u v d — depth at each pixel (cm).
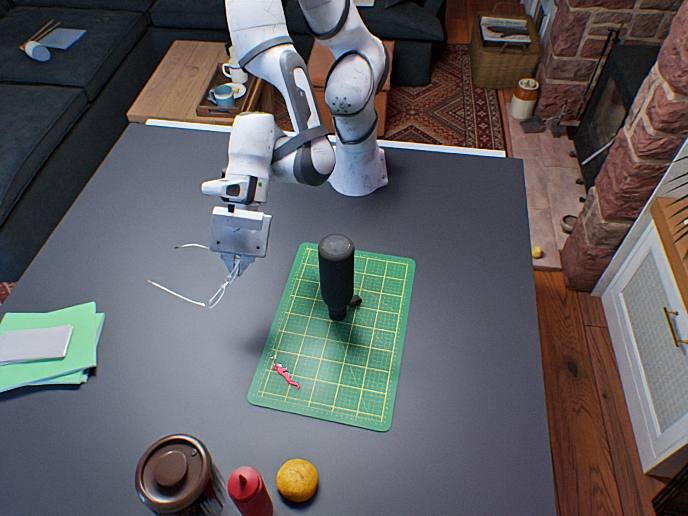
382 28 291.8
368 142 133.9
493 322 117.4
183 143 162.6
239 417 104.3
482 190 145.5
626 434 177.6
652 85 157.8
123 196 147.4
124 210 143.7
